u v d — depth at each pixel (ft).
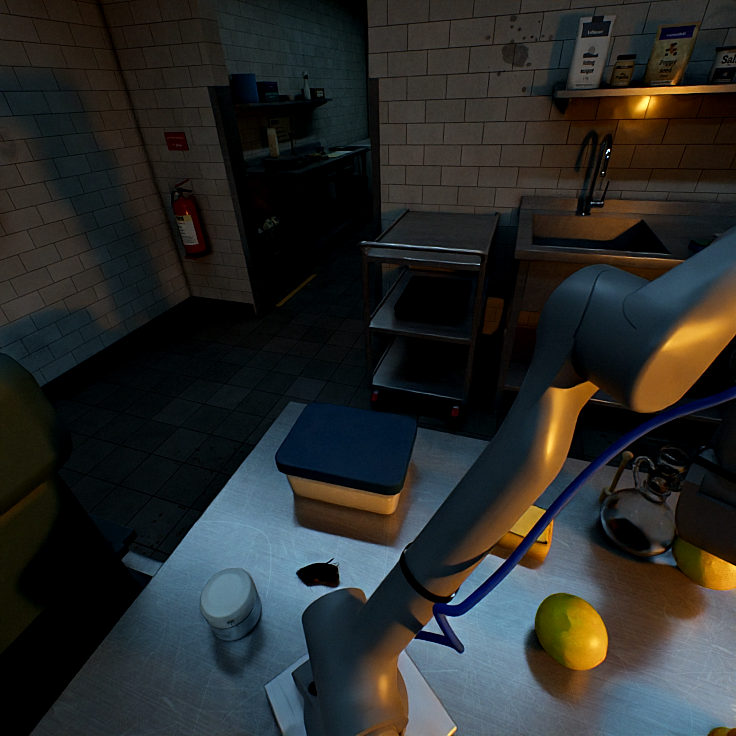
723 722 1.308
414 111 6.748
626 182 6.337
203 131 8.144
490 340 8.603
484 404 7.172
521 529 1.771
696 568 1.528
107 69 7.774
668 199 6.282
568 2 5.458
